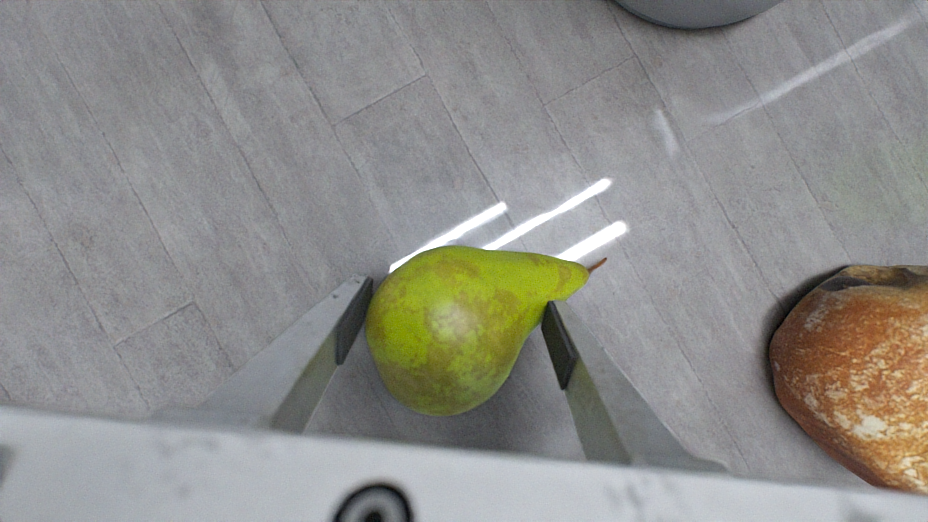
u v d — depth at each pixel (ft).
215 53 0.509
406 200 0.512
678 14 0.471
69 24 0.504
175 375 0.500
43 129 0.501
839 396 0.415
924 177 0.533
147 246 0.502
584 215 0.519
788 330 0.482
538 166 0.518
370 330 0.356
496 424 0.510
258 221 0.506
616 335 0.517
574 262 0.477
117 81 0.505
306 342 0.273
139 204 0.503
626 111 0.523
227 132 0.507
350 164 0.511
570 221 0.518
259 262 0.505
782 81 0.530
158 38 0.507
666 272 0.520
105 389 0.497
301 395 0.247
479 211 0.515
